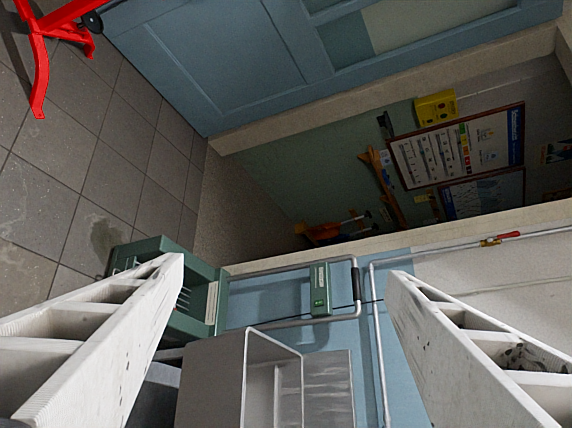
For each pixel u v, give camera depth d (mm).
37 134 1570
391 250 1801
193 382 1361
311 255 1957
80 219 1662
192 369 1387
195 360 1397
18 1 1481
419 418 1457
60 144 1654
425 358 81
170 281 94
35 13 1686
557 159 3003
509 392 54
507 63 2171
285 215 3647
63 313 67
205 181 2573
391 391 1536
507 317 1490
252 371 1744
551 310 1444
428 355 80
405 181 3210
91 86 1876
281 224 3520
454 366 69
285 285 1943
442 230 1743
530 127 2726
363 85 2344
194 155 2524
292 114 2487
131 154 2016
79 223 1653
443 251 1654
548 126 2718
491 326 78
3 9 1558
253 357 1665
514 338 72
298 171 3137
